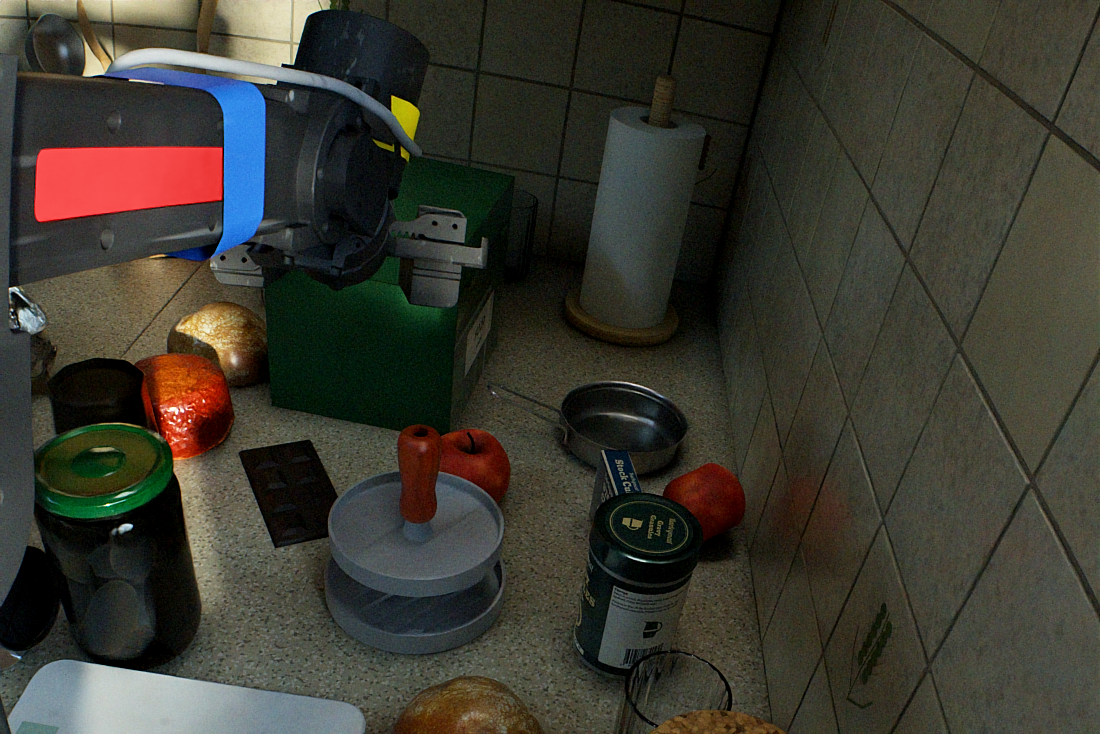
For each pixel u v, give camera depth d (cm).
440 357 78.1
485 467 73.7
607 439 90.1
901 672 46.0
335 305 75.0
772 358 82.3
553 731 62.6
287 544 69.2
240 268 49.5
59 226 19.3
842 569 56.8
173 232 24.7
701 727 45.3
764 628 73.2
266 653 61.3
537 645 68.0
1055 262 35.8
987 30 44.2
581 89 104.3
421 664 64.0
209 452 74.9
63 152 18.7
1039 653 33.7
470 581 63.2
